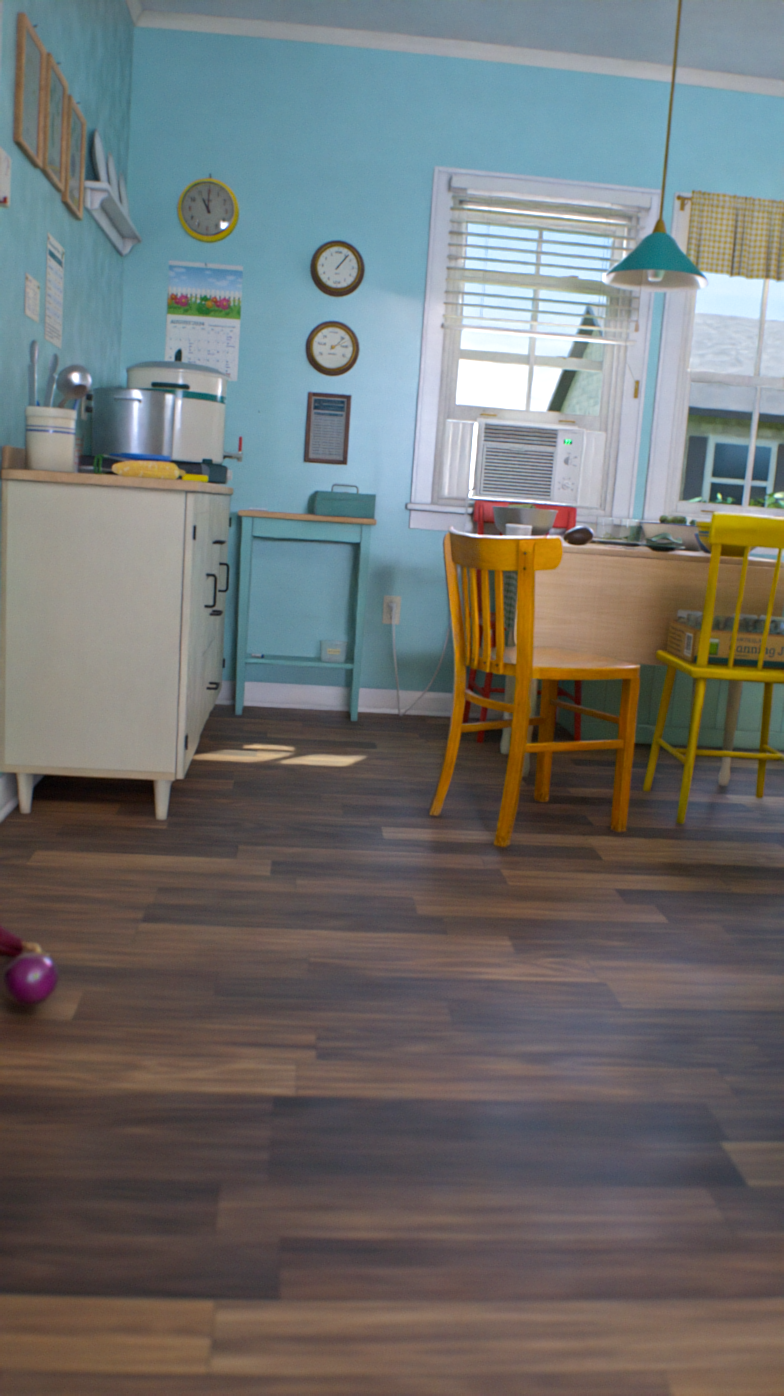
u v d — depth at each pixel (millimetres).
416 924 2251
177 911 2228
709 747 4293
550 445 4337
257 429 4311
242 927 2170
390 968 2026
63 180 2997
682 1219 1336
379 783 3378
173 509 2688
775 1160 1476
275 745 3798
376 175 4174
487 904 2396
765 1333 1145
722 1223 1332
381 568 4449
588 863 2731
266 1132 1467
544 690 3236
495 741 4124
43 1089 1529
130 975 1916
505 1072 1673
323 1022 1795
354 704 4313
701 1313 1171
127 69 3937
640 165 4242
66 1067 1593
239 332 4234
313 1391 1031
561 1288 1199
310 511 4385
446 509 4352
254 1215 1291
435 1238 1272
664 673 4244
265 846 2688
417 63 4110
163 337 4220
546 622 3439
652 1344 1121
